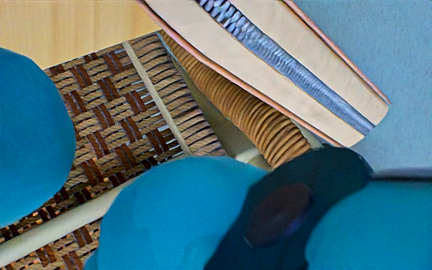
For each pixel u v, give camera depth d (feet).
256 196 0.210
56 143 0.259
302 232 0.179
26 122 0.247
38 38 0.862
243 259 0.188
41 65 0.899
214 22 0.464
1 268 1.504
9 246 1.471
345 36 1.597
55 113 0.260
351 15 1.554
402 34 1.447
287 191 0.196
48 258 1.547
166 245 0.205
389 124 1.582
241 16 0.470
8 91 0.246
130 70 1.748
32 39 0.857
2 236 1.532
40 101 0.255
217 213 0.207
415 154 1.547
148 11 0.464
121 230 0.215
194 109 1.731
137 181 0.230
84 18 0.883
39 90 0.257
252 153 1.728
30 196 0.257
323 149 0.204
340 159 0.194
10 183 0.243
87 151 1.644
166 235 0.206
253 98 1.606
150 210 0.211
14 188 0.246
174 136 1.733
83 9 0.871
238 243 0.196
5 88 0.245
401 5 1.420
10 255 1.467
